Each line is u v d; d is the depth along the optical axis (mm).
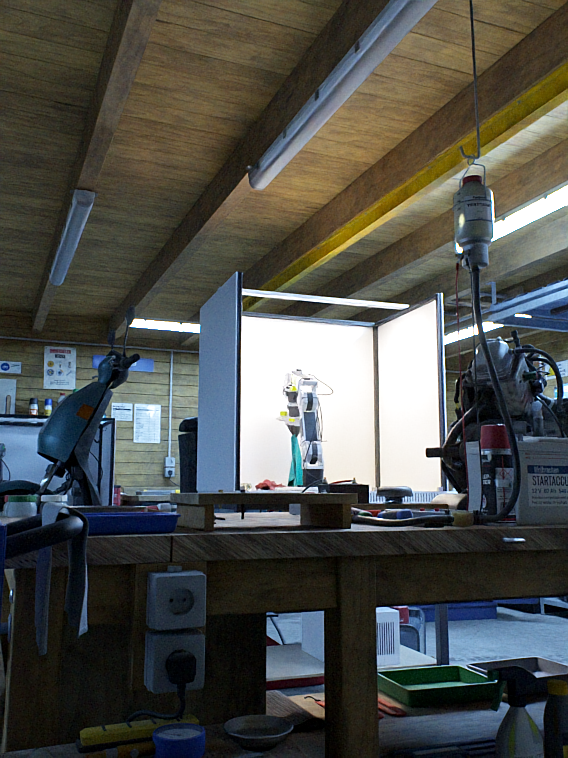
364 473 3577
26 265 4589
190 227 3643
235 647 1638
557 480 1552
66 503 5093
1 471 4585
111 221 3831
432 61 2409
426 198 3521
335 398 3577
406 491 2294
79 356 5916
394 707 2066
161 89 2577
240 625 1649
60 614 1063
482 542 1321
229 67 2442
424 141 2785
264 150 2676
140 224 3871
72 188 3148
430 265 4561
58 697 1048
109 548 1071
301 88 2374
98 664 1524
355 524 1475
